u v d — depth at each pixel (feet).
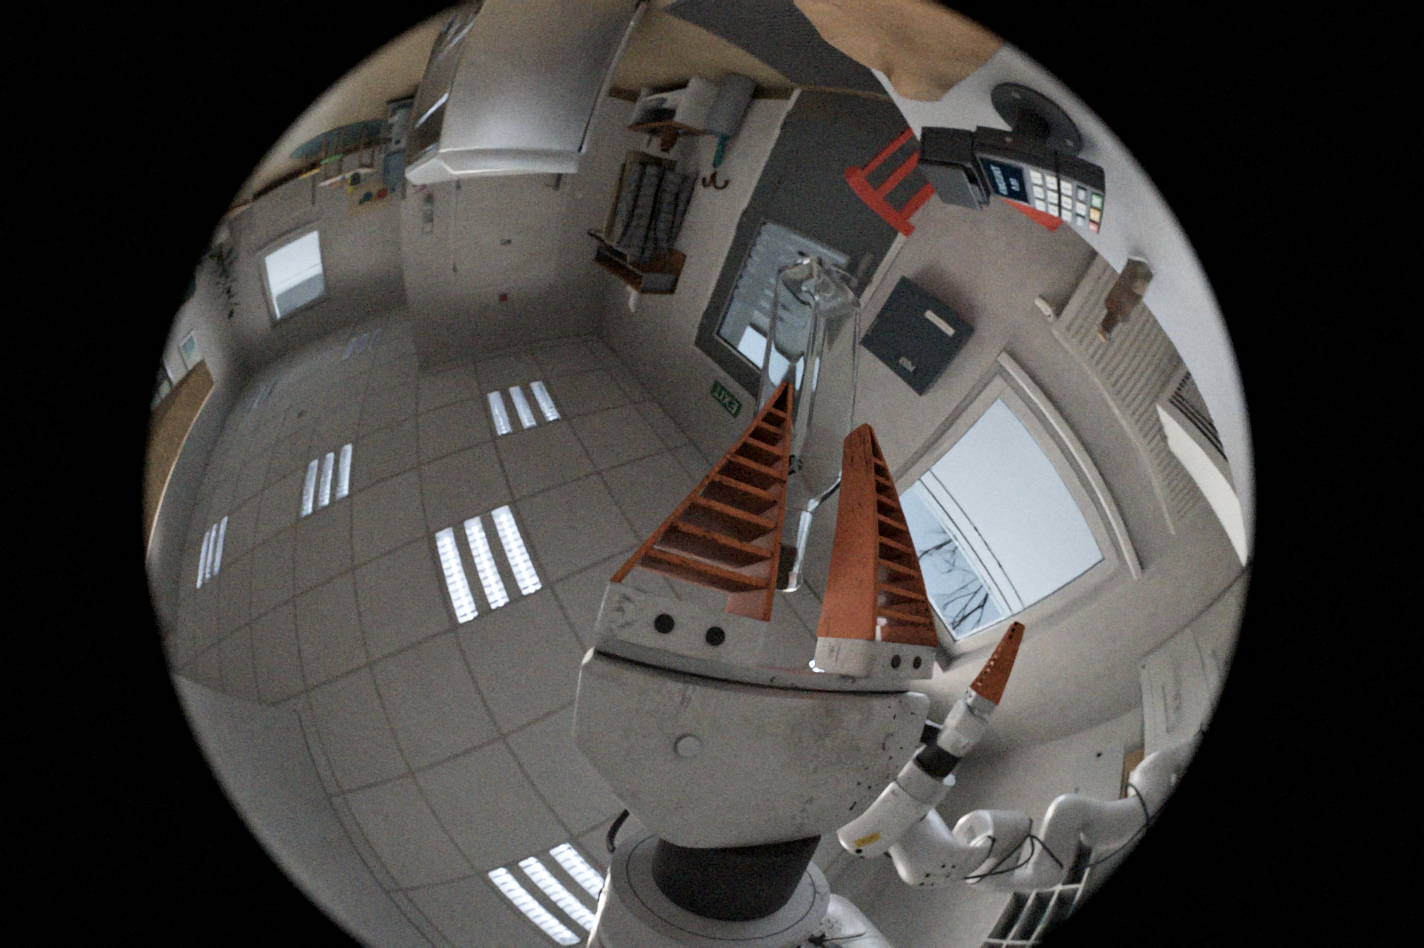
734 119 2.904
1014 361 2.339
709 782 0.174
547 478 6.290
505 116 1.072
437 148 0.986
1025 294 1.865
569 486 6.359
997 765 3.000
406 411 5.890
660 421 8.445
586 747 0.168
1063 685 2.243
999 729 3.319
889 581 0.350
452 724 3.081
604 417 7.887
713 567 0.244
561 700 4.015
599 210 6.499
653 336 8.038
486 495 5.564
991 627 3.798
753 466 0.294
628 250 5.548
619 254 7.594
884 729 0.220
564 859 2.385
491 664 3.921
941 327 2.796
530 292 7.579
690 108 3.013
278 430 3.516
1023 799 1.703
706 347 6.658
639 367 9.107
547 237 6.363
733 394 6.631
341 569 3.390
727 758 0.183
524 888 1.708
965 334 2.589
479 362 7.761
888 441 4.370
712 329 6.309
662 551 0.237
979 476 3.619
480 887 1.385
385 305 7.977
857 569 0.318
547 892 1.814
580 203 5.986
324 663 2.330
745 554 0.271
